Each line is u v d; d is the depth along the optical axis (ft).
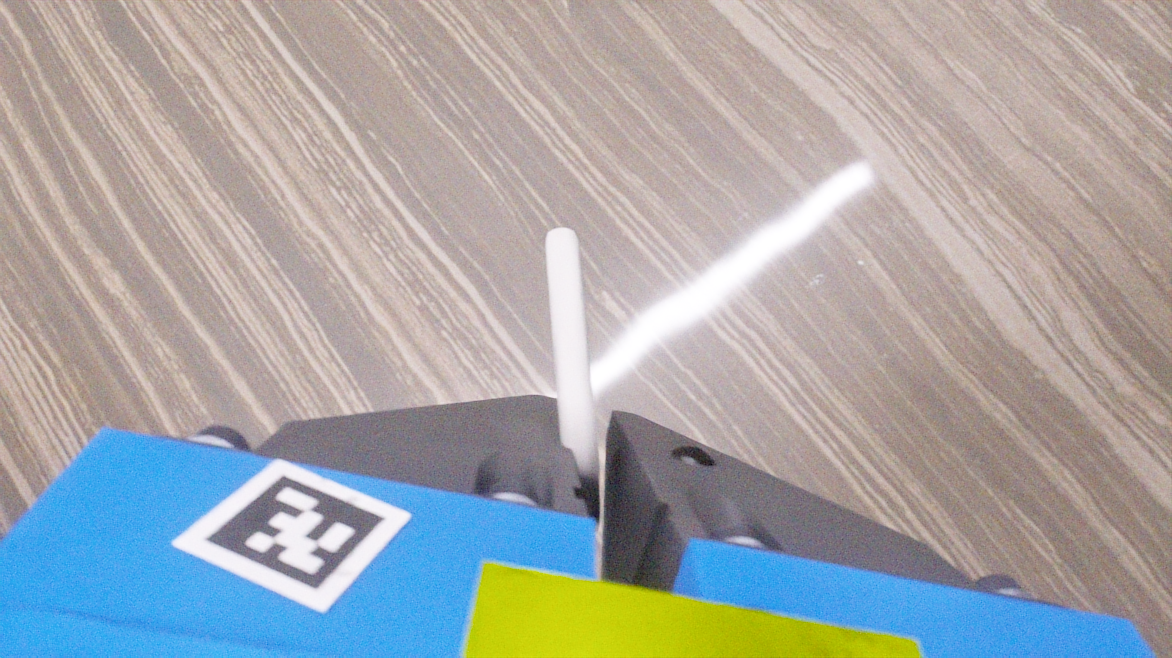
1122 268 1.178
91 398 1.263
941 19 1.289
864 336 1.187
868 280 1.205
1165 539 1.093
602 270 1.242
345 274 1.275
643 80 1.308
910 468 1.140
